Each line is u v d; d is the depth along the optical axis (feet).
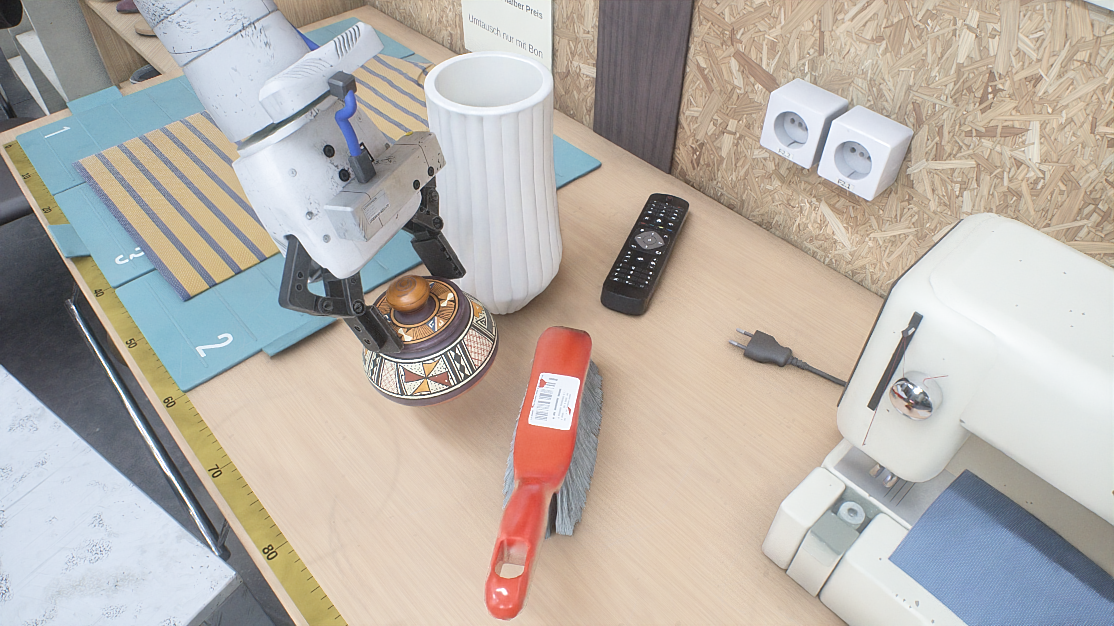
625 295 2.455
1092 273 1.277
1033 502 1.705
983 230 1.365
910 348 1.304
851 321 2.483
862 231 2.509
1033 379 1.163
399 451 2.096
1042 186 1.979
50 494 1.931
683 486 2.027
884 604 1.581
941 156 2.163
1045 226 2.025
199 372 2.267
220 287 2.540
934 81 2.068
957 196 2.185
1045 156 1.935
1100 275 1.273
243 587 1.836
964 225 1.402
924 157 2.206
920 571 1.582
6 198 5.228
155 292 2.520
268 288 2.539
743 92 2.601
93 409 5.713
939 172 2.192
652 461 2.084
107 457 5.401
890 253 2.466
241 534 1.904
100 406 5.736
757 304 2.536
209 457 2.068
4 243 7.144
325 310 1.557
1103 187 1.859
